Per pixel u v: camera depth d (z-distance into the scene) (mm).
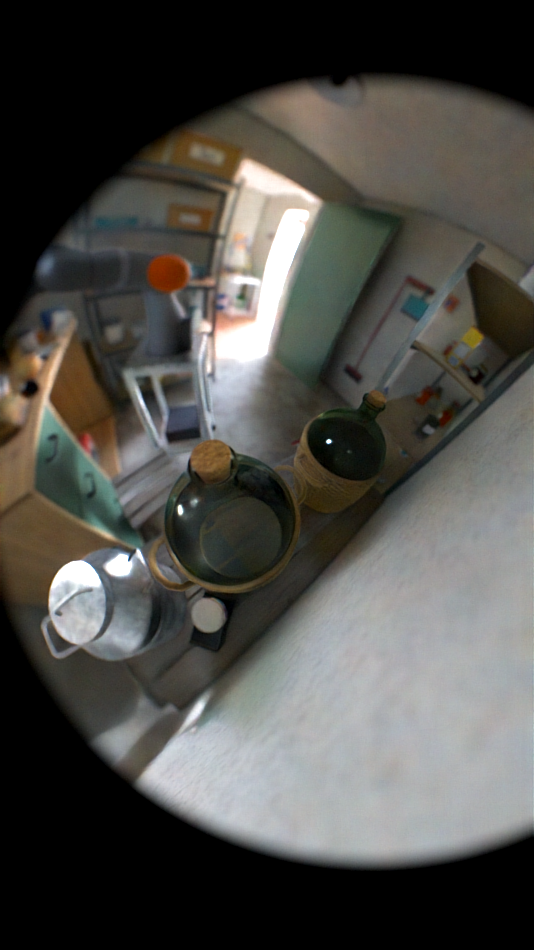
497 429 307
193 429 848
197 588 355
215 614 267
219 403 1372
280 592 487
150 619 155
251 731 60
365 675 86
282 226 1370
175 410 816
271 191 883
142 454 778
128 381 368
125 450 693
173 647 220
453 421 1491
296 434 1670
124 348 514
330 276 1266
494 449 250
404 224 947
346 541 714
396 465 1350
